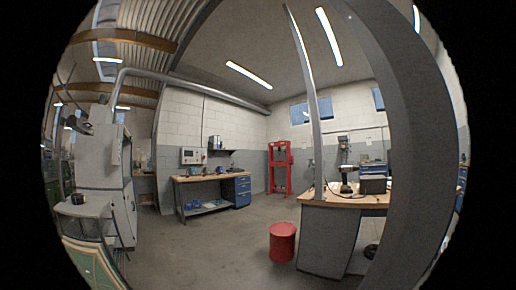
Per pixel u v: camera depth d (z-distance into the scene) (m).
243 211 2.672
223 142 3.412
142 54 3.820
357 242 0.893
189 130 2.703
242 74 2.892
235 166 3.661
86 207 0.296
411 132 0.092
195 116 2.828
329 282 0.617
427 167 0.066
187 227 1.759
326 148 3.367
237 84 3.354
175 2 1.925
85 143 0.534
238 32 1.597
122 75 1.295
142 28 2.372
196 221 2.033
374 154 2.399
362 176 0.841
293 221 2.057
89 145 0.582
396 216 0.120
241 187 2.884
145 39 2.760
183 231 1.608
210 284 0.705
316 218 0.851
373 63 0.176
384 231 0.159
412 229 0.065
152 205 2.398
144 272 0.556
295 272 0.865
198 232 1.660
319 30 1.411
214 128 3.225
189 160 2.523
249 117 4.249
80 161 0.464
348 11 0.139
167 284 0.548
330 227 0.761
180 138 2.531
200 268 0.902
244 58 2.304
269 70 2.749
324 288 0.566
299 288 0.645
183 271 0.794
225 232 1.751
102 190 0.672
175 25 2.949
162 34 3.201
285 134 4.344
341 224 0.708
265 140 4.812
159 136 2.170
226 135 3.502
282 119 4.439
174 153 2.407
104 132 0.746
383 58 0.116
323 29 1.367
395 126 0.150
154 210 2.150
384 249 0.122
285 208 2.740
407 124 0.100
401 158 0.131
